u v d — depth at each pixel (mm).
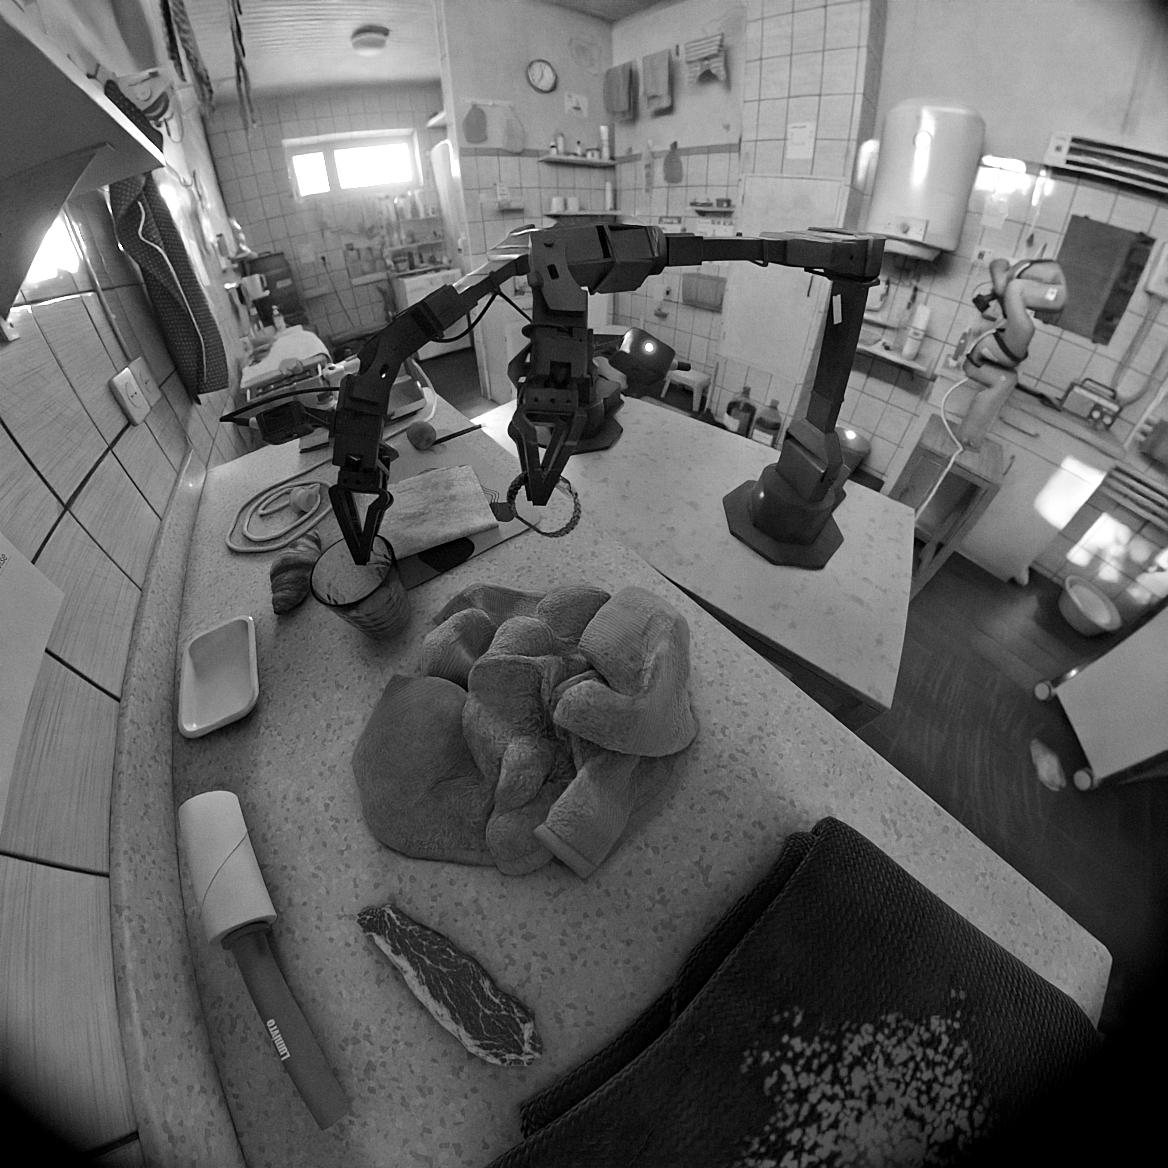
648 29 1555
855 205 1256
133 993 72
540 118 1900
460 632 307
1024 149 630
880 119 1016
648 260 290
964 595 1130
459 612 328
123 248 451
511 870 176
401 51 1837
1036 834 441
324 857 195
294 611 377
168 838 176
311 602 387
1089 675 549
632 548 556
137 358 478
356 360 650
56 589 202
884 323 1430
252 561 441
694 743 254
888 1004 71
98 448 326
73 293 315
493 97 1691
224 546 466
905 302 1341
